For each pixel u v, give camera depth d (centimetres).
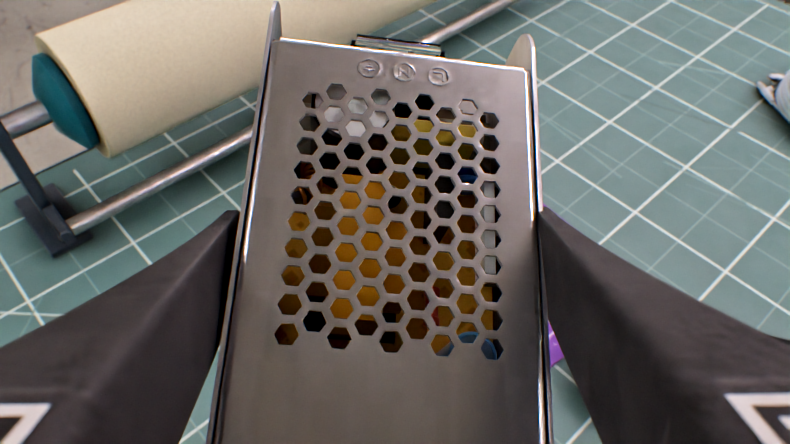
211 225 13.6
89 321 9.2
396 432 12.2
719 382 7.5
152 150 65.6
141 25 50.9
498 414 12.6
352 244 14.4
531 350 13.2
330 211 15.3
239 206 60.7
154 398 9.2
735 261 57.7
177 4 52.7
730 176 65.1
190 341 10.9
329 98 14.7
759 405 7.1
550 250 13.3
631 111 71.7
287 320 12.7
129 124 51.5
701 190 63.6
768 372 7.7
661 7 86.9
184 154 65.3
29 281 54.4
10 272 55.0
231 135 67.4
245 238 13.2
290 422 12.0
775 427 6.7
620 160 66.3
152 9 52.0
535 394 12.8
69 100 48.9
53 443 6.7
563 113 71.2
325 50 15.2
